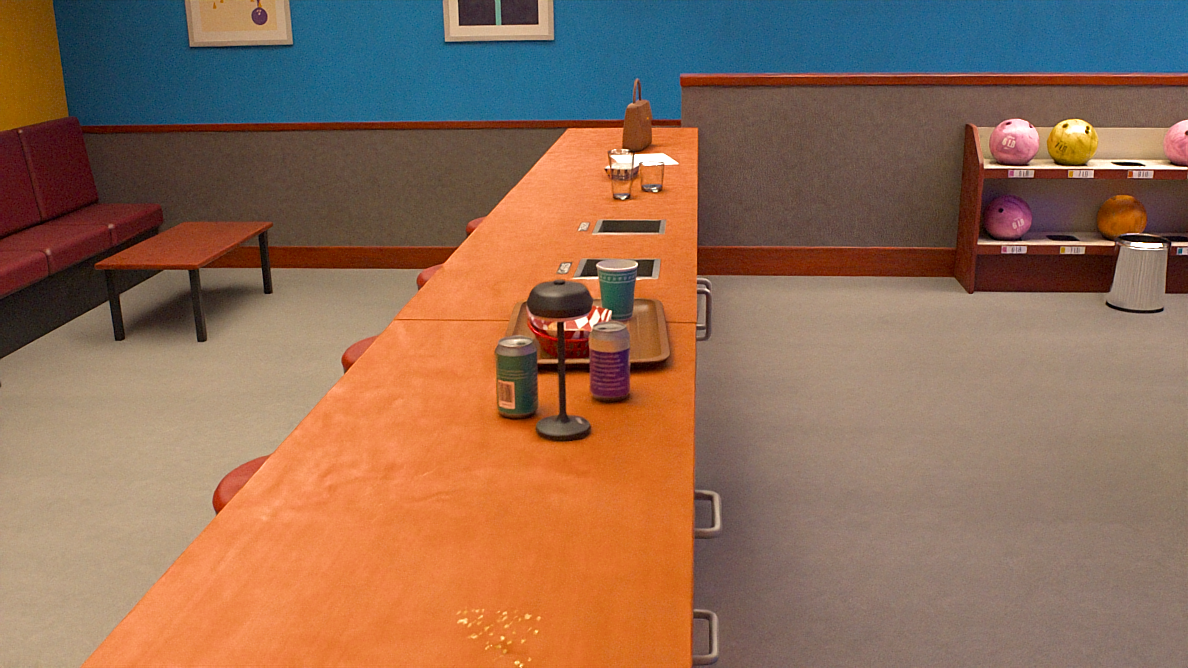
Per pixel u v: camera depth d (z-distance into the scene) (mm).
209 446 4353
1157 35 6242
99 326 5966
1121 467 3232
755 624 2478
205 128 6921
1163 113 5043
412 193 6929
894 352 4283
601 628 1169
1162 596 2546
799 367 4135
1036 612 2497
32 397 4917
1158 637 2386
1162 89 5013
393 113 6790
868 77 5116
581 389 1867
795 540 2851
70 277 6063
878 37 6393
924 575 2667
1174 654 2323
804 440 3474
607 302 2221
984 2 6280
